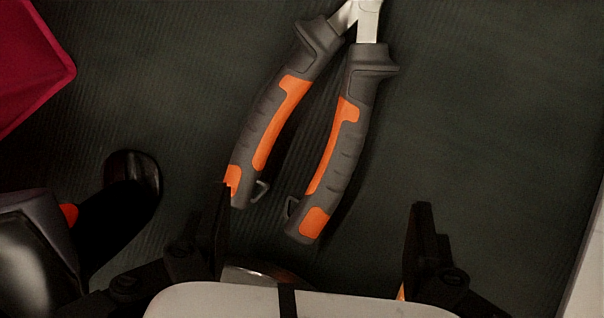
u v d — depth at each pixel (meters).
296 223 0.418
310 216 0.415
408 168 0.420
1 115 0.428
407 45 0.406
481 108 0.399
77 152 0.491
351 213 0.437
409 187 0.422
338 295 0.221
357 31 0.400
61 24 0.475
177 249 0.254
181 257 0.250
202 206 0.469
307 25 0.404
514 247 0.409
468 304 0.236
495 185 0.406
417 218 0.270
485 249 0.415
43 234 0.338
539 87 0.387
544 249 0.404
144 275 0.247
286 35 0.427
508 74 0.391
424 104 0.409
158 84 0.461
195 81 0.452
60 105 0.488
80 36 0.472
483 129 0.401
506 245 0.411
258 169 0.424
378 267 0.439
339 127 0.404
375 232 0.435
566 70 0.380
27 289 0.348
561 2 0.373
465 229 0.417
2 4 0.450
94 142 0.485
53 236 0.340
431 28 0.399
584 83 0.378
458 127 0.406
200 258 0.248
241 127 0.449
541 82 0.386
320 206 0.413
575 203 0.393
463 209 0.415
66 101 0.486
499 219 0.409
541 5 0.377
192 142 0.462
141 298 0.241
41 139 0.499
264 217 0.457
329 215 0.417
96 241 0.402
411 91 0.410
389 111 0.417
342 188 0.412
